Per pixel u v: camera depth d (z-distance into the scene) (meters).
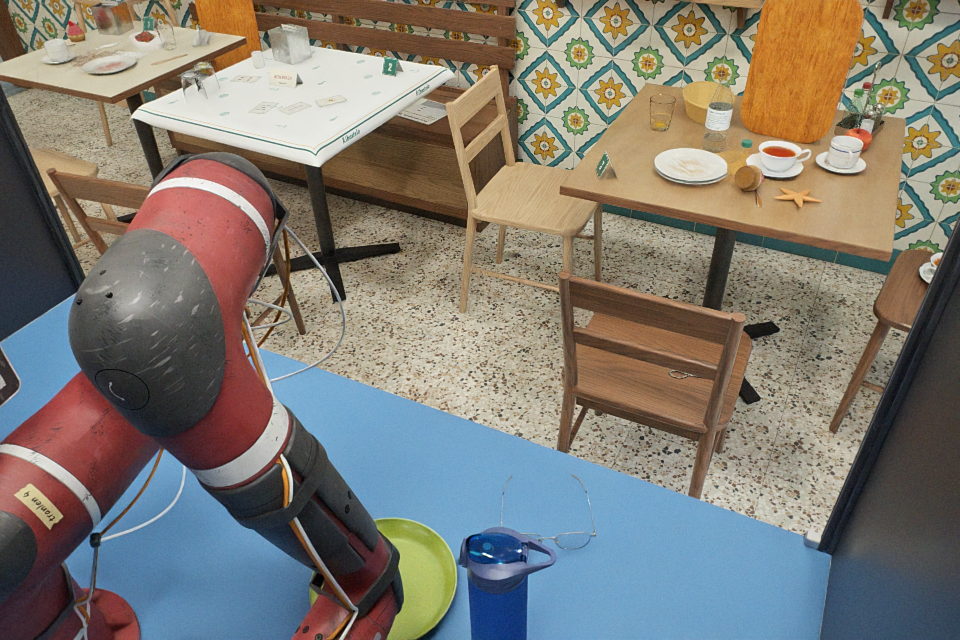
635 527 1.118
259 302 0.675
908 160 2.567
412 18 3.109
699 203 1.838
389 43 3.226
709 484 2.071
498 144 3.084
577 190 1.918
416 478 1.205
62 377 1.427
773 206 1.816
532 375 2.447
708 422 1.626
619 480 1.190
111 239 3.215
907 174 2.595
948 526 0.557
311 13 3.413
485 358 2.522
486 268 2.952
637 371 1.785
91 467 0.785
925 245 2.703
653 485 1.180
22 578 0.740
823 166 1.948
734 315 1.385
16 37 4.543
